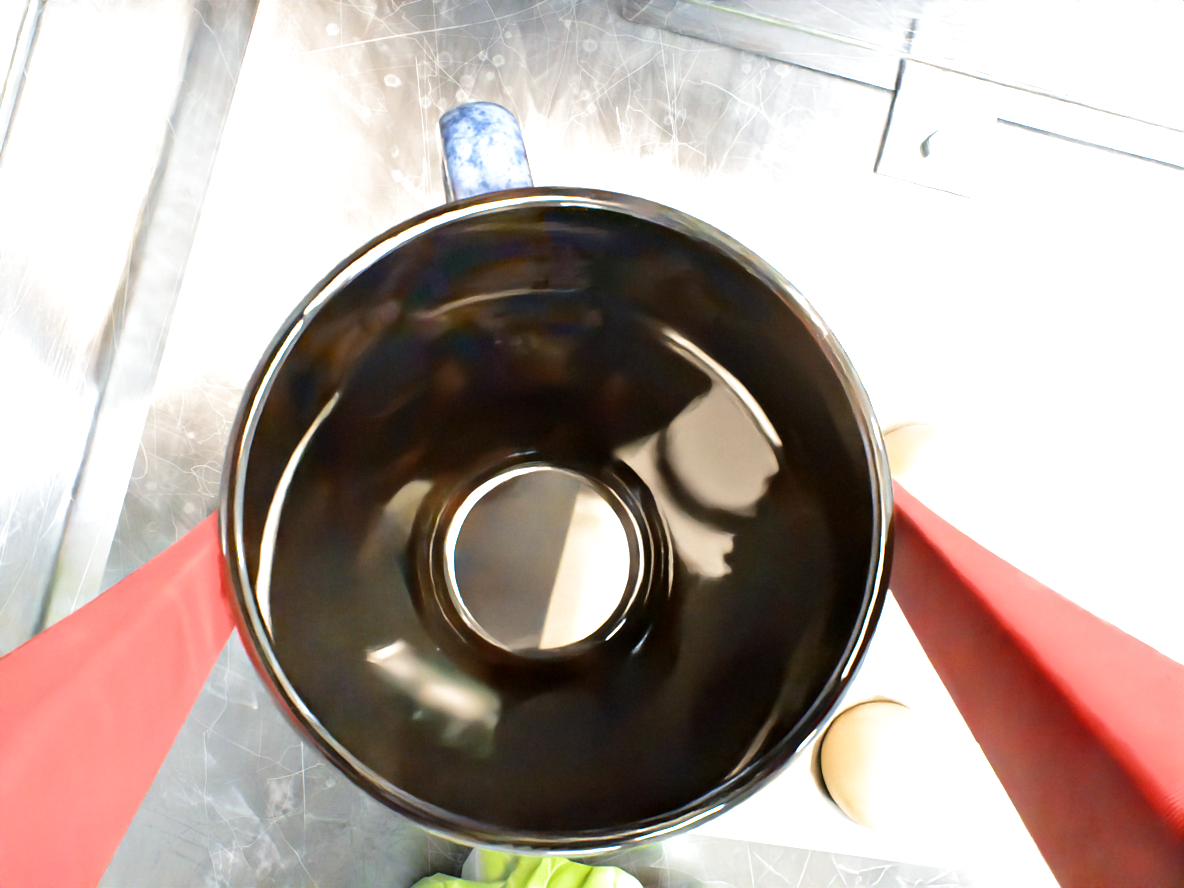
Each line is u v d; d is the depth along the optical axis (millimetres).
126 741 98
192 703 116
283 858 367
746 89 372
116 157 328
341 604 151
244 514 124
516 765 143
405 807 118
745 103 372
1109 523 370
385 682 149
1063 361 371
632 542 215
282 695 119
